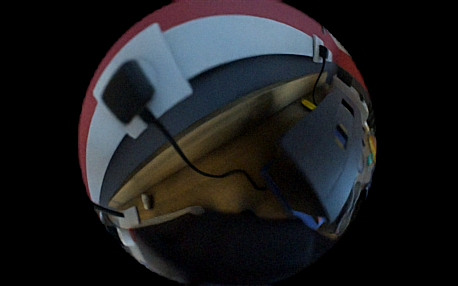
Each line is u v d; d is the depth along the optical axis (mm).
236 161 191
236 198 153
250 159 185
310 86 222
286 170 62
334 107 55
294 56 129
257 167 174
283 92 184
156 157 145
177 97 72
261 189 142
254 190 153
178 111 134
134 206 161
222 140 208
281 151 57
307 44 64
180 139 149
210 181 181
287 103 228
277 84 169
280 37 58
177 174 206
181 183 191
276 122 214
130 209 152
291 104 232
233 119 177
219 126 173
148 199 164
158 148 154
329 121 51
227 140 217
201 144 184
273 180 106
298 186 52
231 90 153
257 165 176
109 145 53
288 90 187
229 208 146
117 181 128
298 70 171
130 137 106
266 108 200
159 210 161
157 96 61
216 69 113
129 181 136
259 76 152
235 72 129
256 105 178
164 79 54
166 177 204
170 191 186
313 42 54
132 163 139
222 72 120
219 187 171
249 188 157
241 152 198
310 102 206
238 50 67
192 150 183
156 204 171
